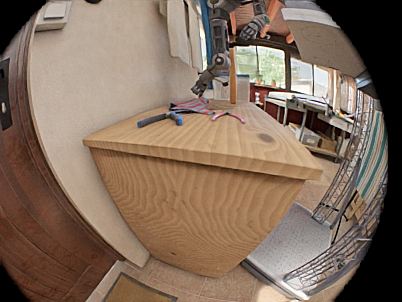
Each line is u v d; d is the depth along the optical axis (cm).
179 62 64.9
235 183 15.0
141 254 55.8
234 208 17.2
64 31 9.2
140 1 21.3
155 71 47.1
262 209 15.2
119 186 27.5
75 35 12.6
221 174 15.2
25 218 15.9
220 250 26.0
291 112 232.0
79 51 16.4
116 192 30.1
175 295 41.6
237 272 49.6
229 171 14.6
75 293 22.8
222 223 20.0
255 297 31.8
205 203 18.9
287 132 18.0
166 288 45.6
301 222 50.2
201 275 52.0
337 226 40.3
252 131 18.2
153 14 31.3
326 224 38.9
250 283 40.9
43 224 22.4
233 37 192.8
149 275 52.6
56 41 9.2
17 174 15.0
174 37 35.4
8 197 10.8
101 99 28.4
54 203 28.5
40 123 14.3
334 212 53.3
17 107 11.5
